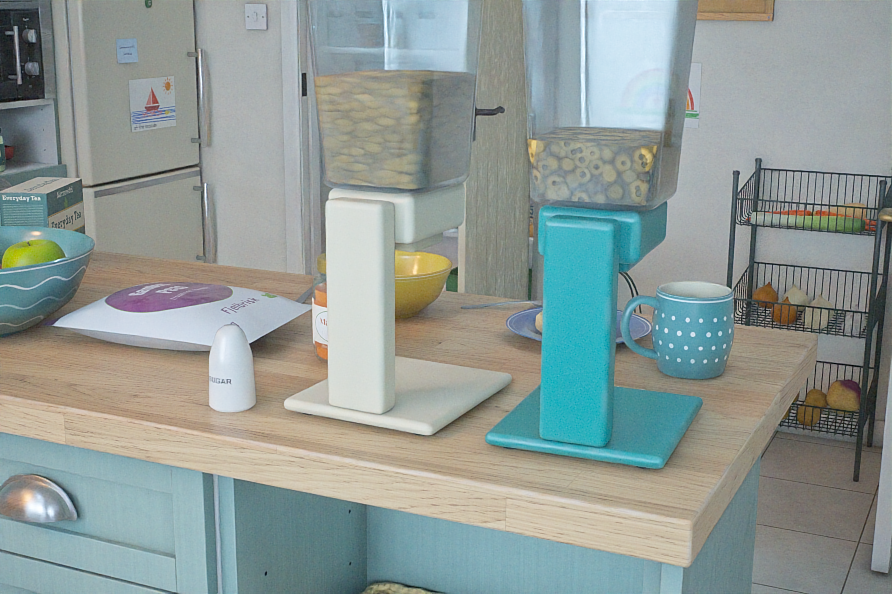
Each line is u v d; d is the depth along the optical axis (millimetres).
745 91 3655
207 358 1362
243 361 1183
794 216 3384
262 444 1111
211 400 1193
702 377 1298
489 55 3319
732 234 3424
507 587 1396
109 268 1793
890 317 3621
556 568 1364
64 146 3998
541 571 1373
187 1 4330
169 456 1159
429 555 1431
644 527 971
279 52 4285
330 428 1149
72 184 1804
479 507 1030
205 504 1189
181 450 1151
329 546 1381
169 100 4297
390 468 1059
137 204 4203
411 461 1070
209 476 1191
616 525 980
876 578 2864
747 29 3614
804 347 1422
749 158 3692
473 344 1424
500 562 1393
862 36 3487
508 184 3662
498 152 3502
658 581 1025
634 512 972
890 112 3500
